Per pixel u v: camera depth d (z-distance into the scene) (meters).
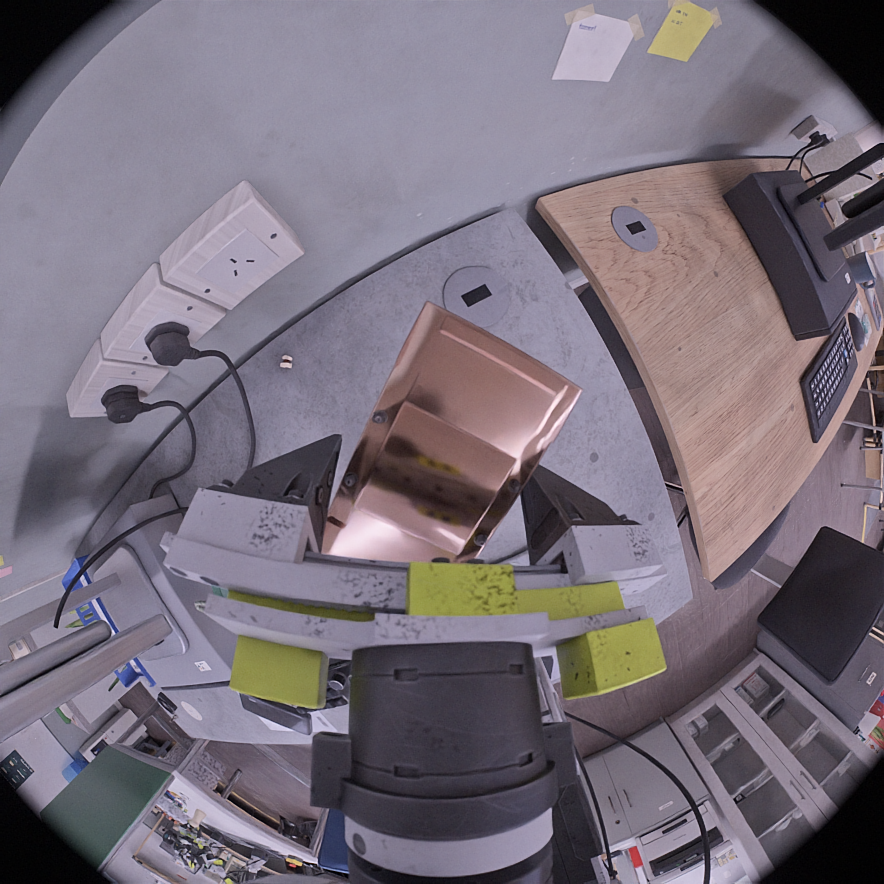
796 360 0.298
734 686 0.959
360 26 0.062
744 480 0.324
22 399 0.109
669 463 1.044
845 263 0.178
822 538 0.433
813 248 0.182
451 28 0.075
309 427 0.352
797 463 0.313
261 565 0.076
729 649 1.090
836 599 0.284
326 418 0.350
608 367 0.328
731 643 1.086
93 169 0.052
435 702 0.055
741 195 0.241
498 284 0.326
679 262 0.307
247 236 0.163
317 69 0.082
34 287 0.069
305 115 0.113
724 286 0.303
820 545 0.428
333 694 0.351
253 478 0.105
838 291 0.192
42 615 0.132
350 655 0.086
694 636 1.095
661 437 1.039
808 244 0.185
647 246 0.307
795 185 0.168
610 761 1.045
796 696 0.535
